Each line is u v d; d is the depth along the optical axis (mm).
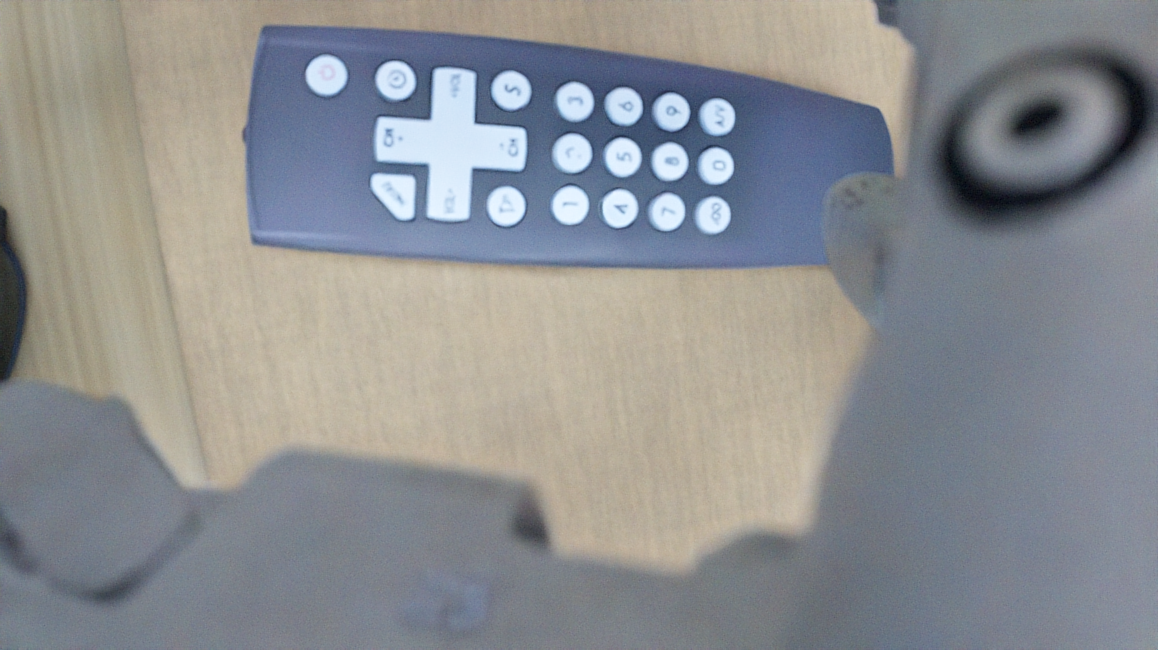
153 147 216
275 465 67
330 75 205
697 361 264
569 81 223
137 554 56
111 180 218
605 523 260
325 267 231
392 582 51
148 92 214
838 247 159
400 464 65
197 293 223
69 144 214
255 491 61
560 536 257
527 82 221
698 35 255
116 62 215
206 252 222
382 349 237
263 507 59
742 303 266
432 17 233
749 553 52
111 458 67
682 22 253
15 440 74
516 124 219
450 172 214
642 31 250
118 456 67
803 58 265
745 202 239
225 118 221
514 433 250
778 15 261
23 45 208
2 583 56
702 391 265
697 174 234
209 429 226
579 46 226
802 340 274
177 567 55
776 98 241
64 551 58
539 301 249
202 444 226
